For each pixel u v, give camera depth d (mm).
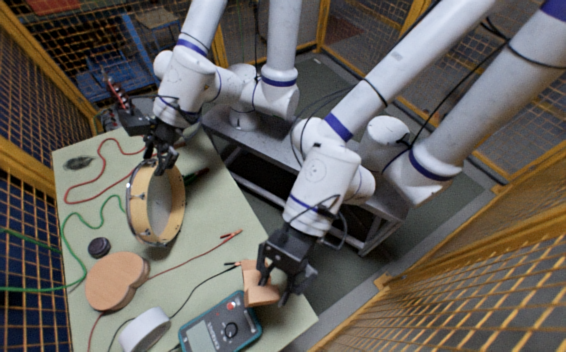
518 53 462
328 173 402
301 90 2405
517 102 507
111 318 650
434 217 1636
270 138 1216
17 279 754
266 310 665
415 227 1593
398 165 815
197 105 570
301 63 2678
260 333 587
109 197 852
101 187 882
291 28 829
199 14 649
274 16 807
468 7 436
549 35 420
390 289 1175
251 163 1878
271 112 1053
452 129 621
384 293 1211
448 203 1699
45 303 807
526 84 476
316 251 1496
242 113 1160
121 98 1449
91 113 1943
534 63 450
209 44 694
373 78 510
